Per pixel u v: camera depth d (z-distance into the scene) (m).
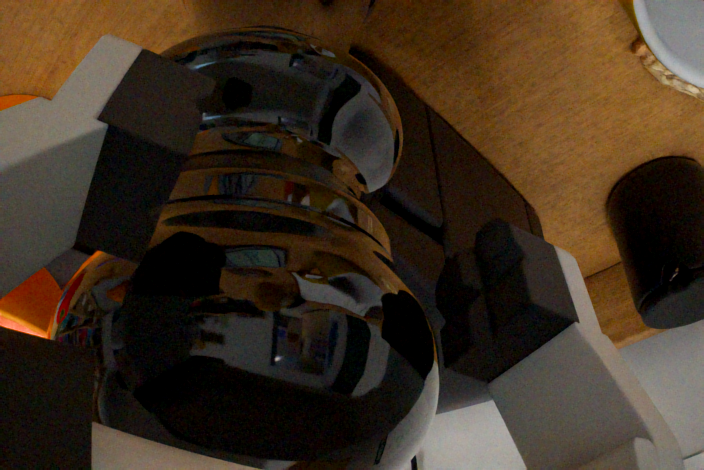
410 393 0.067
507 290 0.070
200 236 0.063
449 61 0.257
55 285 0.242
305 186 0.076
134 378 0.055
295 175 0.077
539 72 0.262
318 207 0.076
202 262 0.060
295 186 0.075
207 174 0.074
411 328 0.070
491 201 0.294
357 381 0.061
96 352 0.057
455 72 0.263
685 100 0.275
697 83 0.127
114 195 0.051
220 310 0.057
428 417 0.073
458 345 0.075
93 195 0.051
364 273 0.068
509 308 0.068
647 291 0.300
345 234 0.075
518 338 0.070
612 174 0.336
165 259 0.060
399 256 0.194
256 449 0.057
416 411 0.069
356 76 0.092
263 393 0.056
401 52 0.251
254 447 0.057
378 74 0.242
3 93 0.246
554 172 0.333
